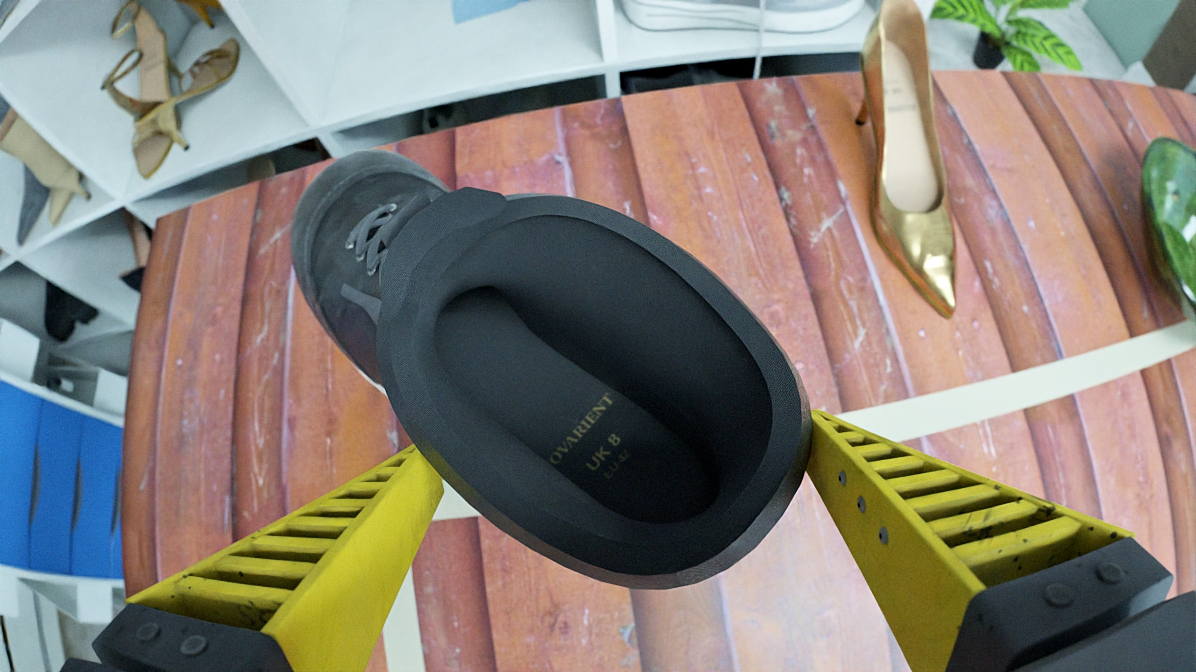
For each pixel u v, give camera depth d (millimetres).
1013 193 479
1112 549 57
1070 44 1525
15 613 492
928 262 432
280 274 508
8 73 337
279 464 441
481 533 411
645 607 383
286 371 471
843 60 712
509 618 387
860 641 359
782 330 449
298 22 528
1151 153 390
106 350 1134
